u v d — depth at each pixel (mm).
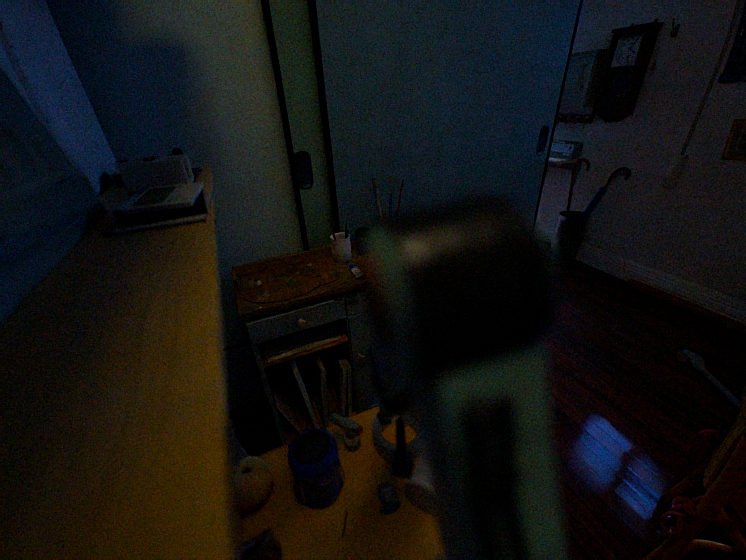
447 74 1265
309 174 1257
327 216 1359
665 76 2060
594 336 2013
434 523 560
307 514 583
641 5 2084
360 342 1287
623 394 1632
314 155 1229
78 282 377
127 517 159
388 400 363
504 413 115
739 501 773
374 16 1080
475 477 122
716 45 1825
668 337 1974
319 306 1137
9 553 148
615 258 2585
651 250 2359
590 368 1790
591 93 2381
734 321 1974
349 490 614
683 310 2194
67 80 789
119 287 361
